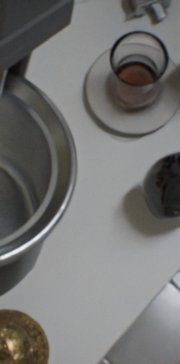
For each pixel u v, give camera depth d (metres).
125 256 0.842
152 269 0.839
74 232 0.848
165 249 0.844
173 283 1.575
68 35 0.899
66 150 0.534
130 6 0.902
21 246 0.489
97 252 0.843
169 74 0.875
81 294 0.832
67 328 0.824
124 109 0.872
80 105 0.880
